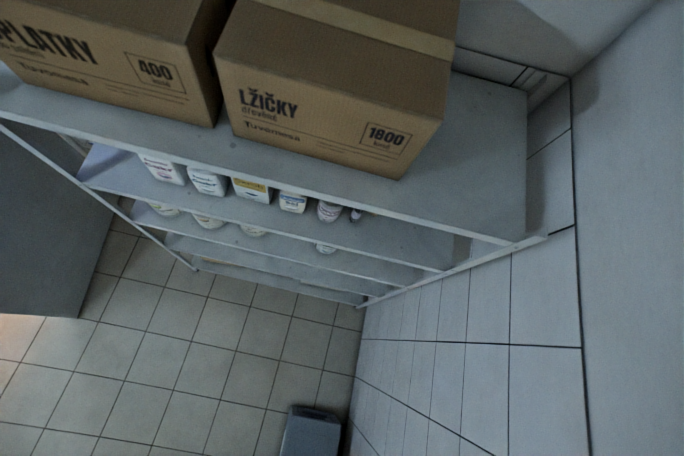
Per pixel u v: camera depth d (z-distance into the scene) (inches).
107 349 81.06
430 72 21.67
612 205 24.53
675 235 20.10
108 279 85.97
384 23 22.36
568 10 27.14
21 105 25.88
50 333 80.47
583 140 28.84
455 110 32.13
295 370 85.75
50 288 71.68
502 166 30.86
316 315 90.87
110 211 89.31
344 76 20.53
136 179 39.05
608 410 21.40
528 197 33.81
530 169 34.63
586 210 26.64
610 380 21.68
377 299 70.96
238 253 67.13
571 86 32.13
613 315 22.45
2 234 58.70
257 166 27.21
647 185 22.45
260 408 81.93
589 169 27.40
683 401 17.92
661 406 18.78
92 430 75.81
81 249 79.71
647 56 25.11
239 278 86.10
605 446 21.12
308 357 87.20
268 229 39.92
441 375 42.38
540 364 27.10
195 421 79.06
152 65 21.82
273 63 20.04
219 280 89.97
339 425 73.18
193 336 84.76
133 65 22.17
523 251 32.51
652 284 20.62
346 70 20.70
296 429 71.63
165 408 79.00
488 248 38.83
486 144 31.39
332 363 87.60
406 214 27.89
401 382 54.84
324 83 20.13
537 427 26.01
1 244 58.81
